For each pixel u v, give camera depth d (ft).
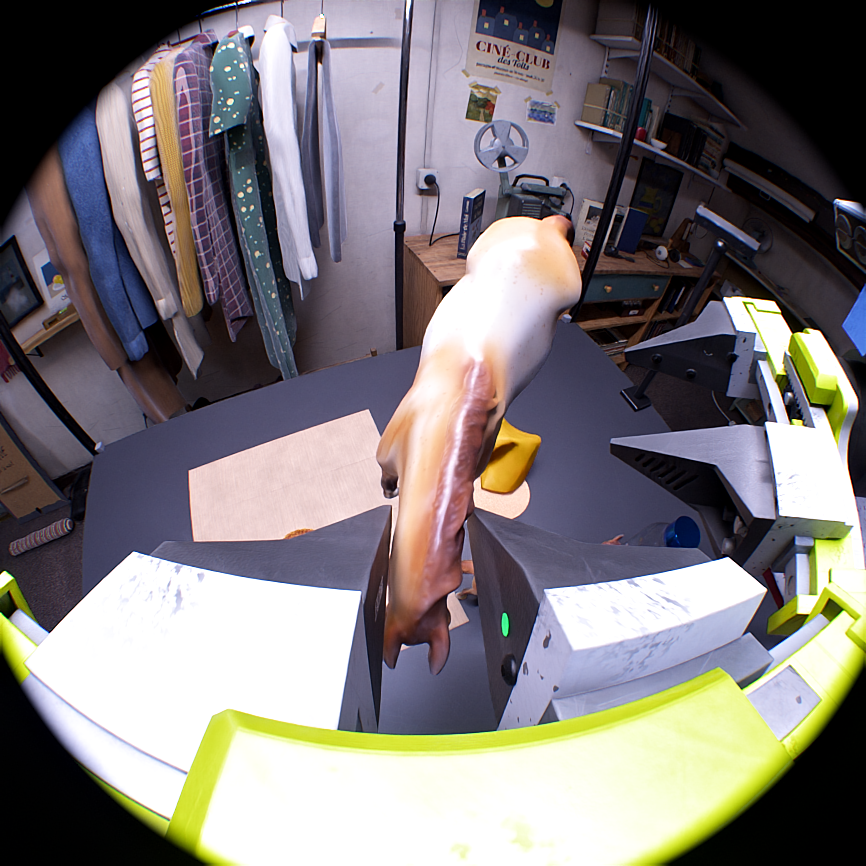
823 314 4.194
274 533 1.591
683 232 4.782
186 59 0.647
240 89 1.010
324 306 4.127
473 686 1.249
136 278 1.634
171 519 1.562
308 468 1.826
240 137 1.352
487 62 2.122
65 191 0.781
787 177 2.570
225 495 1.680
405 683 1.244
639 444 0.371
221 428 1.954
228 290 2.184
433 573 0.256
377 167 2.932
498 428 0.387
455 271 3.225
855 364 0.201
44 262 1.584
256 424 1.991
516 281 0.383
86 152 0.692
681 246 4.931
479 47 1.940
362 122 2.436
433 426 0.337
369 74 1.991
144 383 2.309
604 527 1.733
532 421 2.137
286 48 0.888
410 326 4.356
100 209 1.030
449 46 1.888
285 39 0.833
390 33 1.628
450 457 0.297
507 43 1.919
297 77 1.766
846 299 3.364
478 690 1.238
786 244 4.478
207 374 4.039
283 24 0.819
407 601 0.265
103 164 0.848
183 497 1.651
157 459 1.774
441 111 2.570
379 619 0.197
